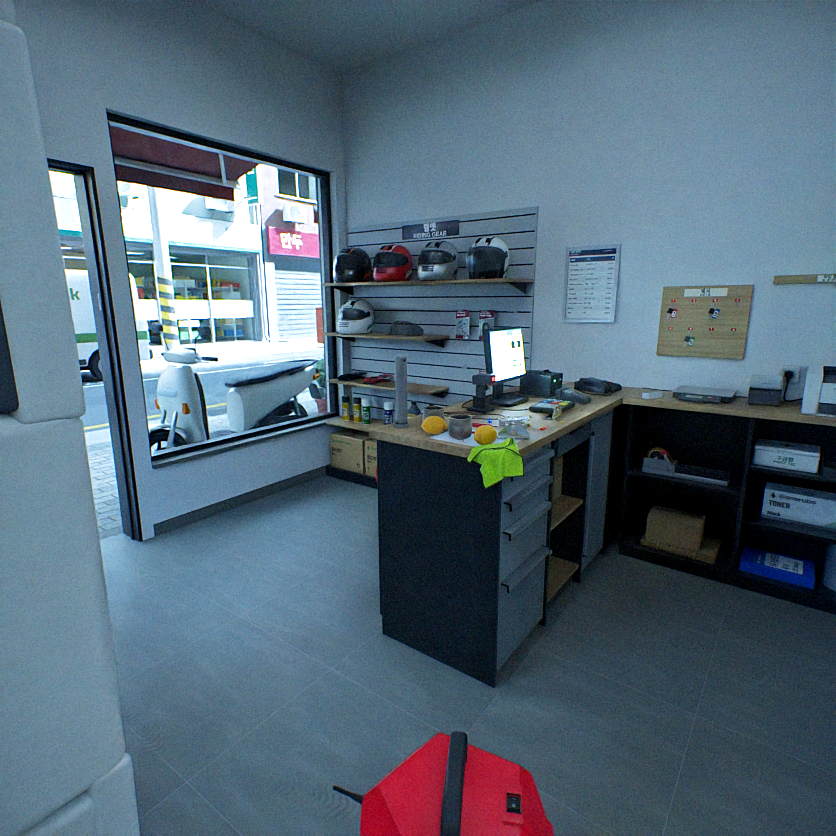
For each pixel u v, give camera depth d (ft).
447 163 11.847
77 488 2.363
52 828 2.492
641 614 8.064
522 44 10.445
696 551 9.256
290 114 12.117
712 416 9.536
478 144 11.334
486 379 7.882
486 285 11.721
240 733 5.898
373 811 2.993
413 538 6.898
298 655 7.143
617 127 9.692
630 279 9.993
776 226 8.583
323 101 12.832
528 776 3.205
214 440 11.857
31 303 2.142
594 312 10.464
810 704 6.360
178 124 10.131
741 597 8.549
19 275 2.101
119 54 9.217
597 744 5.747
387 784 3.069
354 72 12.917
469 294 12.015
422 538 6.805
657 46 9.131
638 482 10.305
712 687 6.594
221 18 10.579
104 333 9.749
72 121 8.777
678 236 9.408
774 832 4.876
